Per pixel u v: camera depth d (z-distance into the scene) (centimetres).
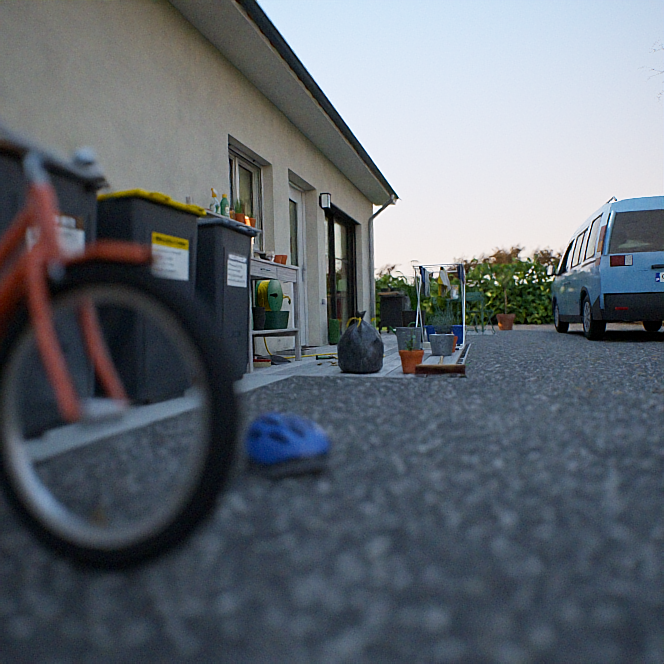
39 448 143.8
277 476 112.0
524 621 57.8
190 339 68.1
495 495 99.7
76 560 70.9
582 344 550.2
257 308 373.7
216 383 66.3
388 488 105.9
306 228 645.5
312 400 222.5
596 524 83.9
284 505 97.5
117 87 285.4
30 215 79.0
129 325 208.2
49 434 162.2
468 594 64.2
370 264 919.8
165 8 329.3
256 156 476.7
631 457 121.7
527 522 86.0
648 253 539.3
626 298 548.5
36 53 230.6
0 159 143.2
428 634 55.9
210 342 67.4
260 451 115.0
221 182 403.4
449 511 92.3
